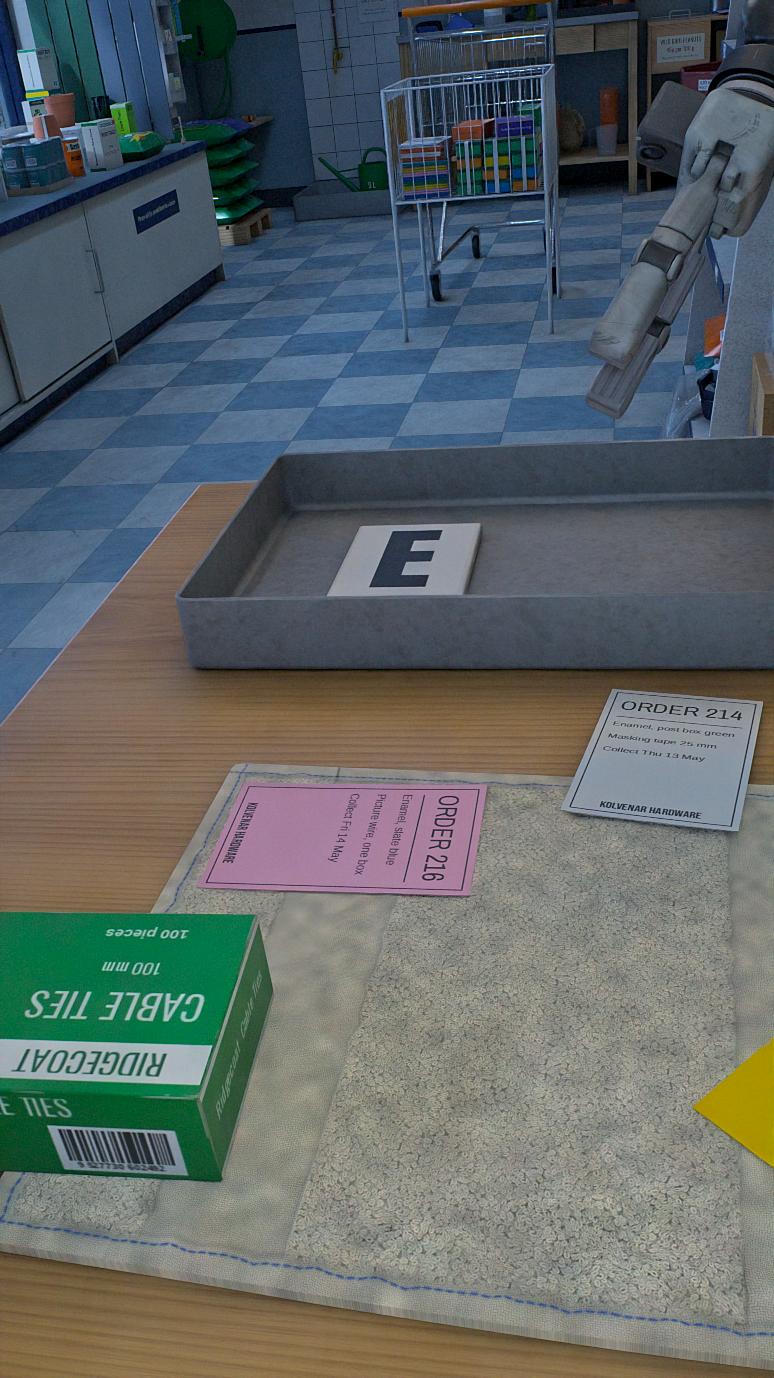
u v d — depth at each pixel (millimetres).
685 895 396
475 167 3799
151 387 3935
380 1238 298
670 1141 314
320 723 522
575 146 6487
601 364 3639
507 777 465
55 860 455
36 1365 282
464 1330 279
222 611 552
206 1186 316
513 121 3719
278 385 3797
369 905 408
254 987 352
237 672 569
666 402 3264
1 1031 325
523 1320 276
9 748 530
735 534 638
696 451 672
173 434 3464
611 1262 286
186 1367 278
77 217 3936
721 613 509
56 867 451
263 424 3458
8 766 517
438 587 599
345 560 640
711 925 382
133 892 434
